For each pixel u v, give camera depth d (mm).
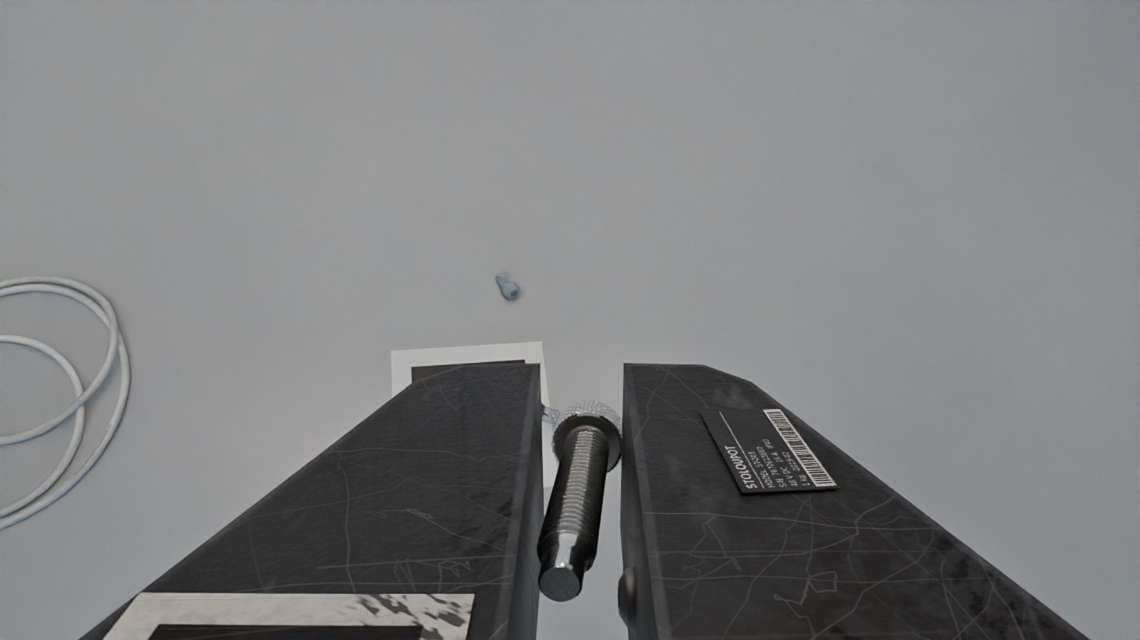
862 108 578
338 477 70
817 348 473
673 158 531
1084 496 447
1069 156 582
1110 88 627
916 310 496
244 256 455
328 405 418
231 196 474
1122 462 461
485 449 74
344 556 59
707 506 65
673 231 502
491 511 64
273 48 536
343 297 450
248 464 398
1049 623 52
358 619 52
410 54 548
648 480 69
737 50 591
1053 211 552
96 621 355
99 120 489
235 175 482
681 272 487
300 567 58
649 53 578
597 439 94
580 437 93
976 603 54
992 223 539
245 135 497
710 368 92
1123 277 531
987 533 429
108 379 410
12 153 470
